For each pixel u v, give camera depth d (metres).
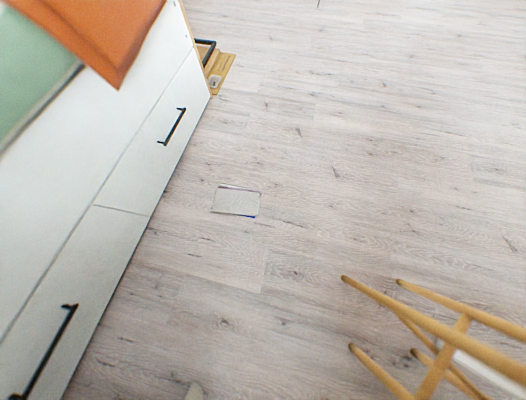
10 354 0.305
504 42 1.024
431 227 0.601
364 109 0.816
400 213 0.620
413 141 0.744
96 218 0.403
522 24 1.100
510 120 0.789
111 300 0.517
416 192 0.652
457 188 0.658
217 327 0.491
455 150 0.726
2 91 0.223
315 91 0.864
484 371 0.371
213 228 0.600
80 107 0.323
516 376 0.184
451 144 0.738
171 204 0.634
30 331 0.326
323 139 0.748
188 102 0.656
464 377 0.318
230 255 0.566
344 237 0.588
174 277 0.541
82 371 0.455
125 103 0.408
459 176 0.678
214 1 1.217
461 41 1.028
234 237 0.588
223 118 0.795
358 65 0.942
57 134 0.299
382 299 0.370
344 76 0.907
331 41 1.029
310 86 0.878
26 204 0.281
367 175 0.680
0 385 0.301
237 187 0.652
